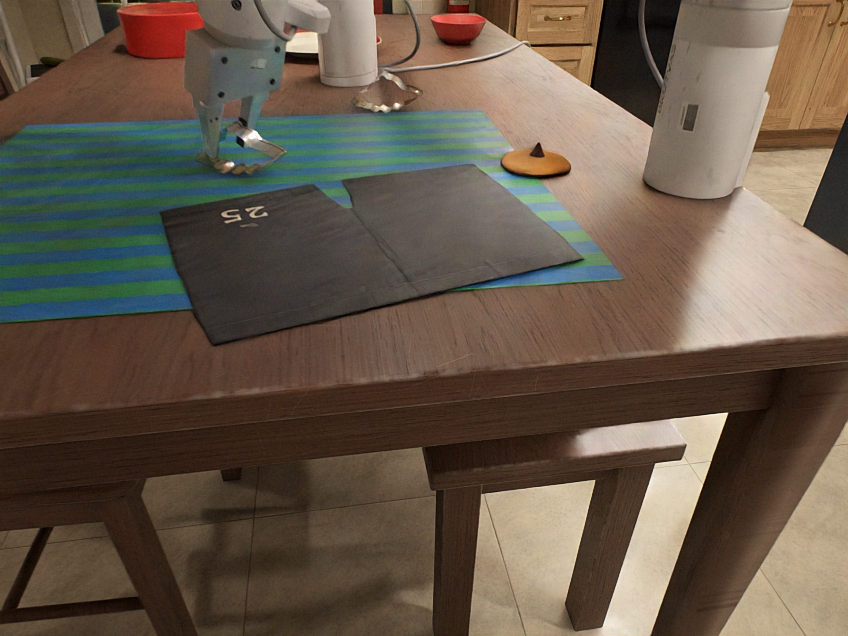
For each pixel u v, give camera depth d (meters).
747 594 1.050
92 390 0.359
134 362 0.381
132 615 1.008
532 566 1.091
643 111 2.722
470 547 0.814
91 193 0.600
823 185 1.681
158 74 1.022
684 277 0.476
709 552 0.619
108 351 0.390
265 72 0.589
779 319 0.429
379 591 1.048
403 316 0.427
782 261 0.500
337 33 0.921
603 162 0.690
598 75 2.599
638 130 0.791
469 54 1.188
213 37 0.534
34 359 0.383
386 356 0.389
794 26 2.609
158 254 0.497
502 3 2.499
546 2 2.394
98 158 0.682
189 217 0.551
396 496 1.217
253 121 0.638
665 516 1.183
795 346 0.414
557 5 2.409
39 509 0.690
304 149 0.714
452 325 0.418
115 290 0.450
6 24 2.135
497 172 0.658
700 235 0.538
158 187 0.614
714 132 0.568
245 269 0.474
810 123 2.881
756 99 0.559
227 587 1.051
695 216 0.571
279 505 1.196
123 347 0.394
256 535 1.138
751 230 0.547
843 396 0.484
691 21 0.541
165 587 0.784
